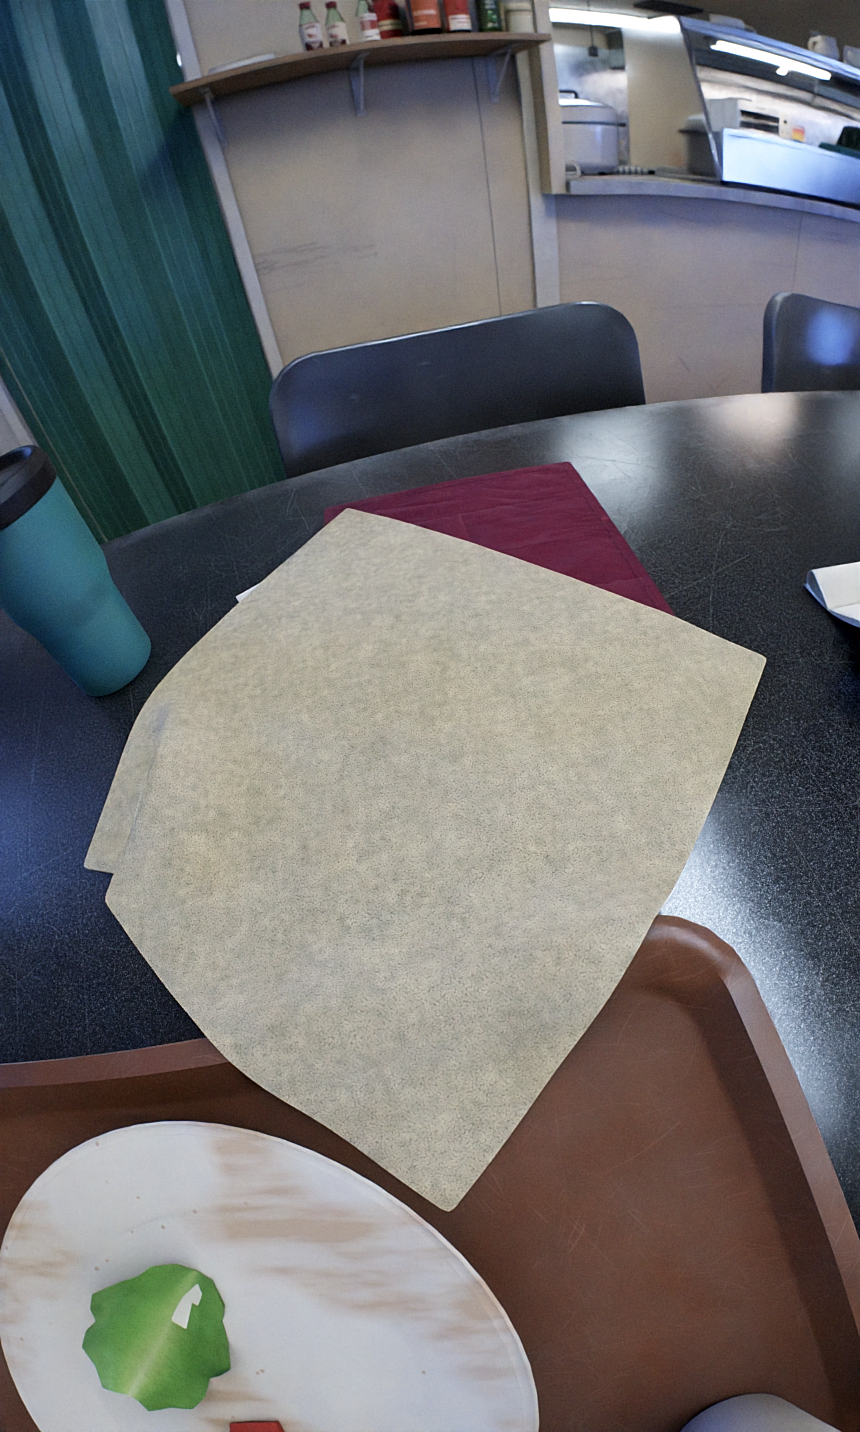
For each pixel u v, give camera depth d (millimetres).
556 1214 174
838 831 253
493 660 347
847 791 264
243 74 701
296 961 251
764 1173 165
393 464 514
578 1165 185
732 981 204
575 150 1261
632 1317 140
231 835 300
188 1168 184
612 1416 110
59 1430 87
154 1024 243
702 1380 113
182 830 292
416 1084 210
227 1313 150
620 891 244
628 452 482
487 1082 209
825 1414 81
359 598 398
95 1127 208
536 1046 212
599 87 3068
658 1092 198
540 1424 113
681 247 1395
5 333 1160
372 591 401
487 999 215
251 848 294
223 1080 214
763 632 337
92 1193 175
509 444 511
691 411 526
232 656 384
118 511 1770
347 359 541
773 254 1414
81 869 300
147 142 900
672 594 366
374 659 361
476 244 1333
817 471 442
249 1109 213
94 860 301
